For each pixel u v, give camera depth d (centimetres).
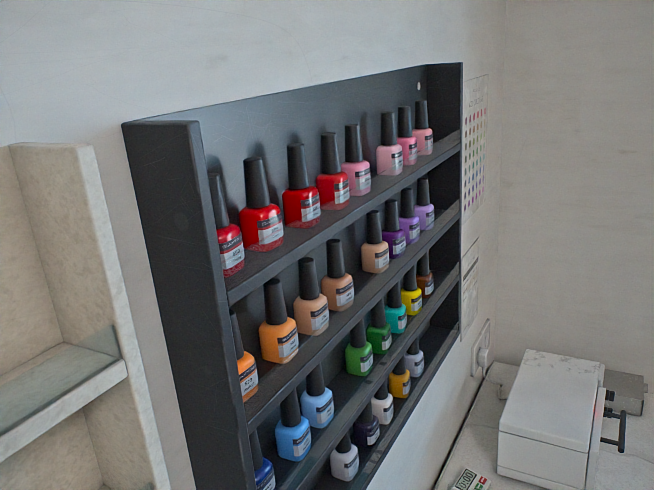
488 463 121.3
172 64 40.3
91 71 34.4
